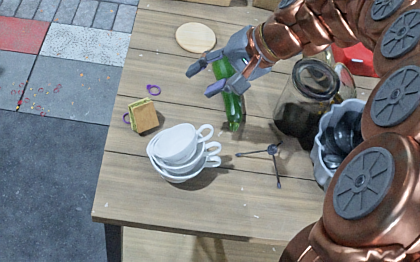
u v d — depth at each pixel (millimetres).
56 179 1671
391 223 253
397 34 350
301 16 607
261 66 703
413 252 264
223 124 981
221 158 932
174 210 850
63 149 1748
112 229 912
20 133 1751
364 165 298
